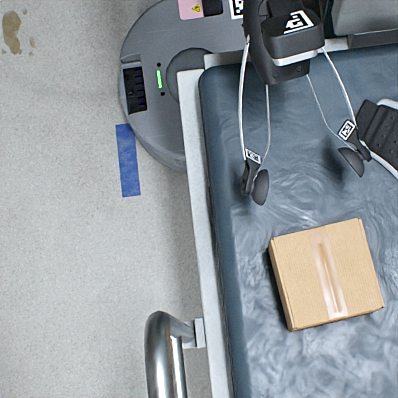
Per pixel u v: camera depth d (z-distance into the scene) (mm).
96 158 1886
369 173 1094
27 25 1952
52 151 1895
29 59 1937
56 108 1913
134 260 1841
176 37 1755
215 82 1128
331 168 1098
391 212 1083
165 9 1767
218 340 1157
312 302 966
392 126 1094
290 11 876
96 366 1805
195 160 1204
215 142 1117
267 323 1068
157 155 1787
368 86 1114
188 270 1830
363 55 1124
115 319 1821
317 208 1090
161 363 799
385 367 1050
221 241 1098
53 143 1898
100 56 1928
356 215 1085
